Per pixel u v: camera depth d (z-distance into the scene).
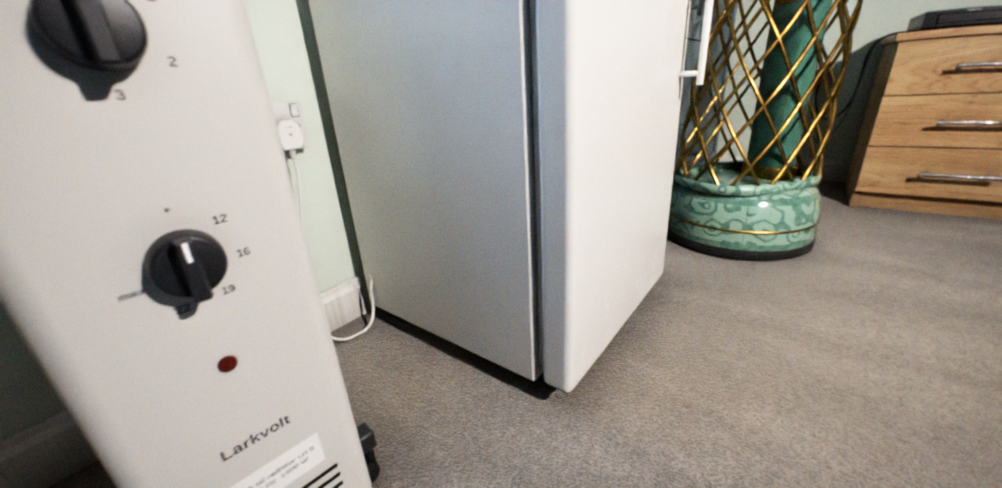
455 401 0.651
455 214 0.614
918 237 1.091
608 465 0.520
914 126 1.188
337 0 0.624
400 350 0.792
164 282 0.205
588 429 0.577
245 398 0.263
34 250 0.180
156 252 0.200
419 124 0.598
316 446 0.310
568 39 0.410
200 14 0.203
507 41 0.455
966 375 0.617
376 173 0.714
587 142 0.473
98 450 0.218
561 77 0.428
